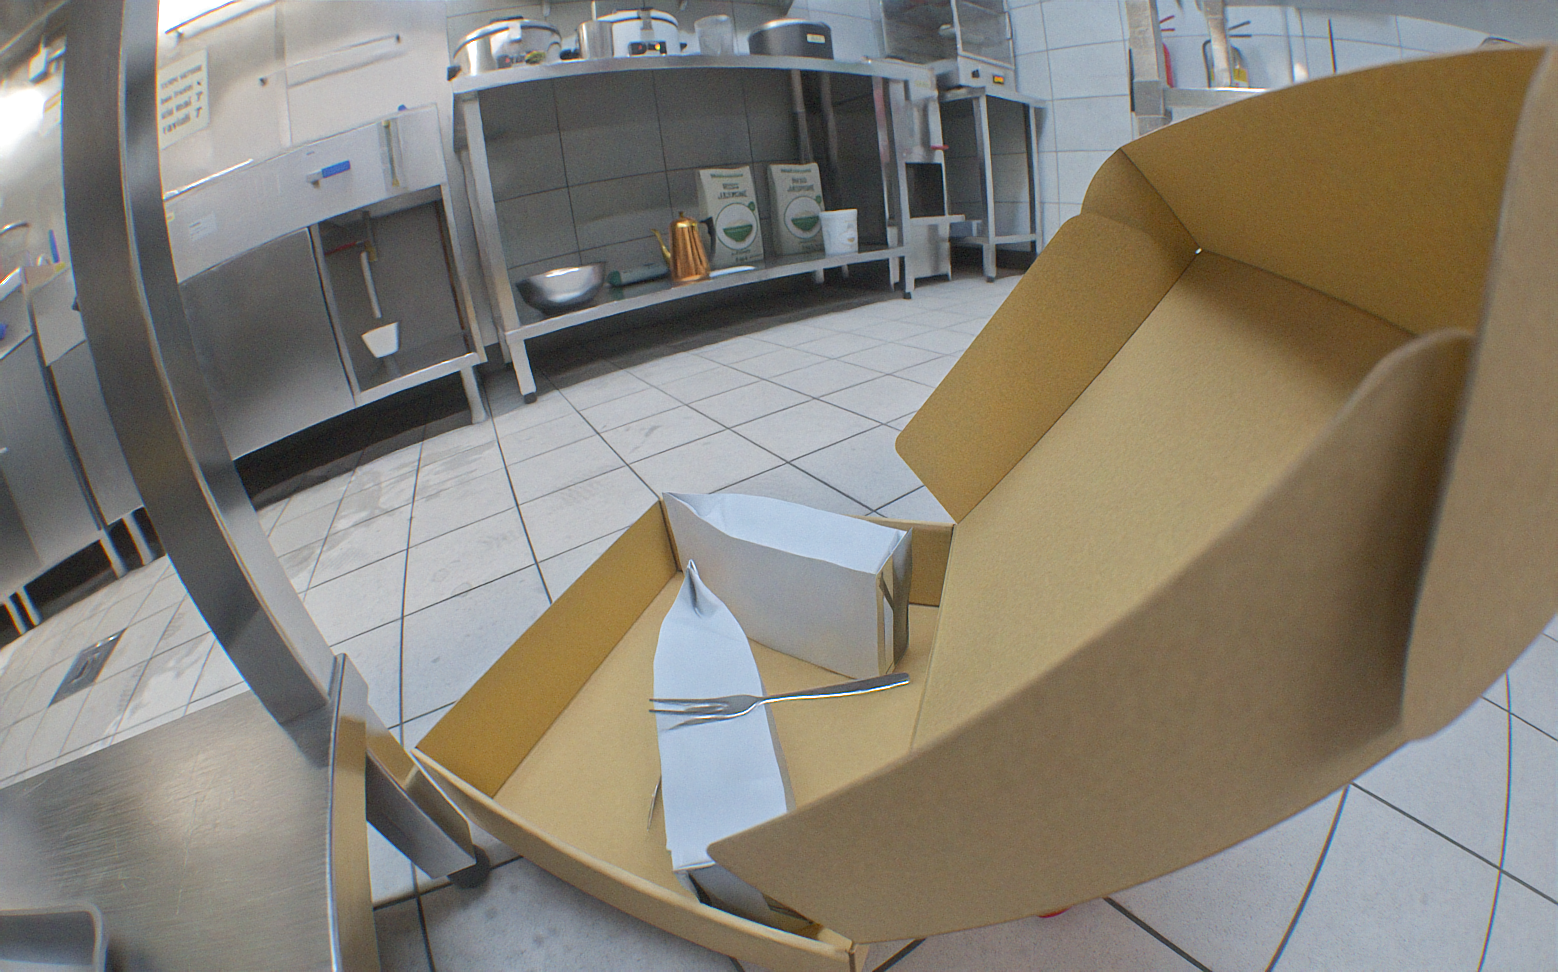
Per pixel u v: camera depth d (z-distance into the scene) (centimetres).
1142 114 56.5
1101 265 32.6
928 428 43.2
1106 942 20.8
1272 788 7.2
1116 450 27.5
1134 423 27.1
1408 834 15.5
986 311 168.0
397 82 125.8
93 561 81.2
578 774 37.5
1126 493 24.0
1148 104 55.0
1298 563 5.4
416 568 67.5
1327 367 13.7
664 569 59.3
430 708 43.9
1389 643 5.1
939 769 9.7
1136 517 22.0
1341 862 17.5
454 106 100.8
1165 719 7.3
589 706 44.2
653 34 130.7
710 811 22.7
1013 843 10.4
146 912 6.2
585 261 188.3
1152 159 24.5
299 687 18.5
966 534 42.4
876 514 68.0
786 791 25.3
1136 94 55.7
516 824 24.6
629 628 53.4
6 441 35.9
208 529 14.6
